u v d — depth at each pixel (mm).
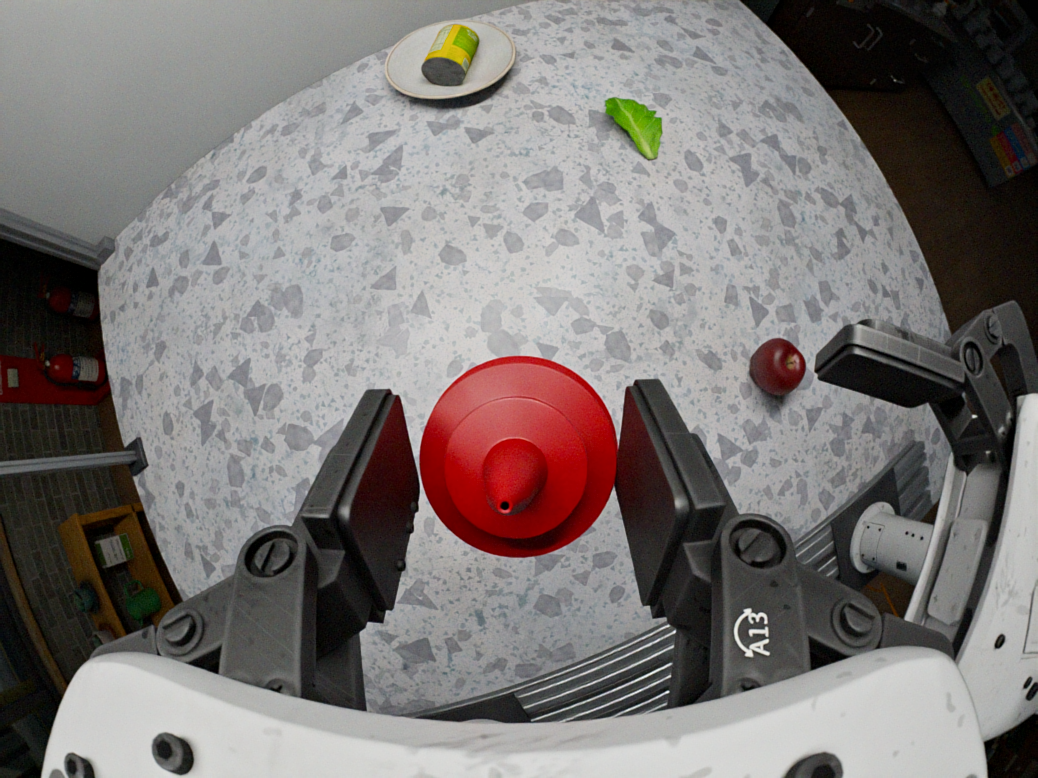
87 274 1392
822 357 91
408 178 591
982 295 1181
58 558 893
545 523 90
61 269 1202
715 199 566
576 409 99
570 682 520
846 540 495
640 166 573
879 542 436
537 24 590
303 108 608
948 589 57
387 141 595
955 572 57
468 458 92
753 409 556
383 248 590
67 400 1198
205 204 613
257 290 600
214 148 618
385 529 76
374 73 602
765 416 555
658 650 521
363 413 81
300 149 604
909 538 375
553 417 90
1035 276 1098
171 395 606
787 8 734
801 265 556
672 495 59
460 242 584
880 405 541
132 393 613
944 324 530
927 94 1203
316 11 440
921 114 1214
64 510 1023
